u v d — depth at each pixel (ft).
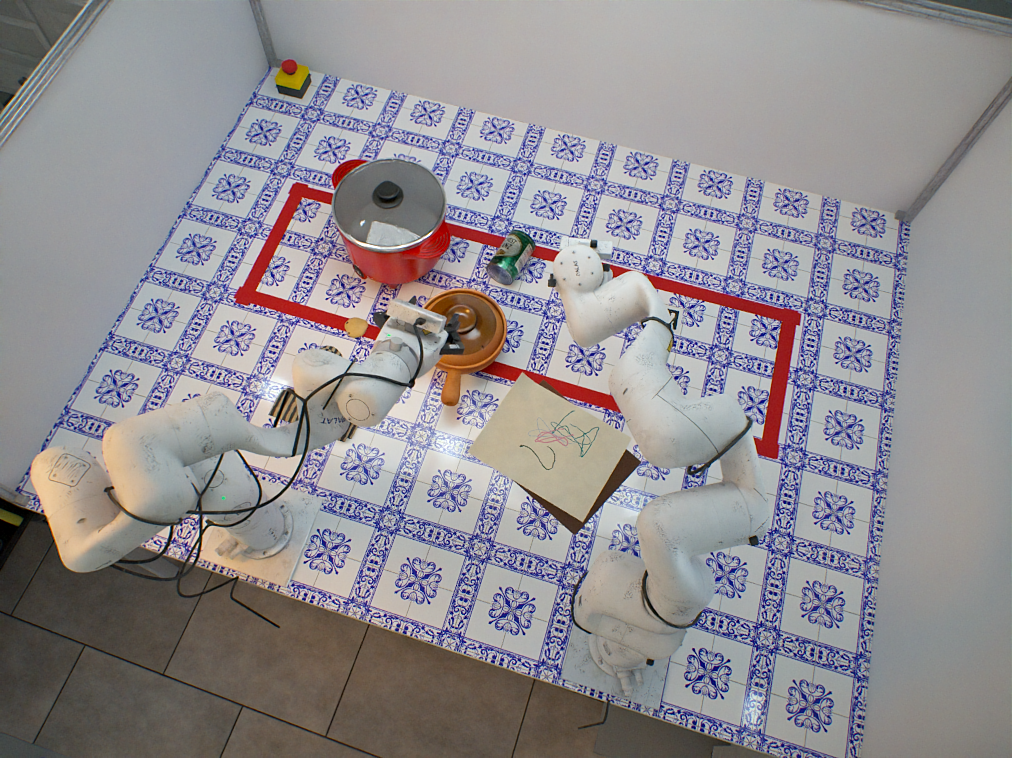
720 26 5.341
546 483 5.302
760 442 5.454
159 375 5.627
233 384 5.602
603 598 3.649
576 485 5.299
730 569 5.068
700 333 5.828
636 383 3.404
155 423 3.283
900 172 5.956
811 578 5.048
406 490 5.275
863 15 4.961
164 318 5.832
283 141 6.590
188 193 6.285
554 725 7.121
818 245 6.189
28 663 7.295
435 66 6.456
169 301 5.897
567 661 4.783
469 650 4.832
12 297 4.732
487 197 6.356
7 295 4.688
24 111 4.347
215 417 3.381
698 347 5.777
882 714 4.482
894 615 4.684
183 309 5.868
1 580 7.625
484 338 5.438
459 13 5.911
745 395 5.611
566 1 5.538
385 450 5.398
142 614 7.503
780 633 4.896
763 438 5.467
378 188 5.405
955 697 3.812
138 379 5.611
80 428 5.442
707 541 3.201
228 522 4.358
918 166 5.856
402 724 7.110
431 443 5.424
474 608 4.943
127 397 5.549
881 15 4.924
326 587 4.989
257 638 7.421
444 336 4.137
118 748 6.993
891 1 4.762
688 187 6.426
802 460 5.400
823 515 5.231
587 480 5.316
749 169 6.400
